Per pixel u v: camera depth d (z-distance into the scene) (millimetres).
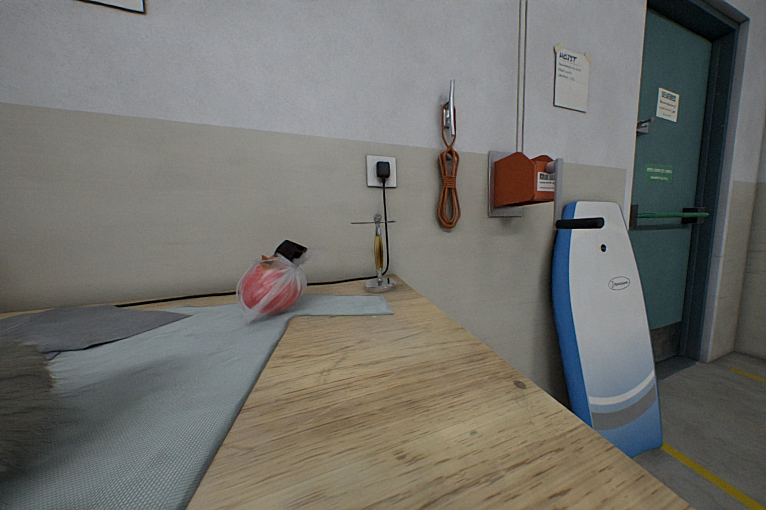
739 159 1197
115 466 109
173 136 413
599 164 820
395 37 533
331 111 500
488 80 630
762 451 790
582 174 794
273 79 458
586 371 692
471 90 614
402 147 562
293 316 303
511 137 675
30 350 112
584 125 776
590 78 765
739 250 1301
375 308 320
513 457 110
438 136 594
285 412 142
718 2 1012
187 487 100
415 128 570
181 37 405
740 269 1330
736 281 1326
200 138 427
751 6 1092
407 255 594
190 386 166
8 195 353
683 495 670
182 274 436
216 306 350
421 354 203
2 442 92
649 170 1097
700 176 1246
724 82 1161
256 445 120
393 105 546
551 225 765
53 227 372
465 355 199
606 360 725
